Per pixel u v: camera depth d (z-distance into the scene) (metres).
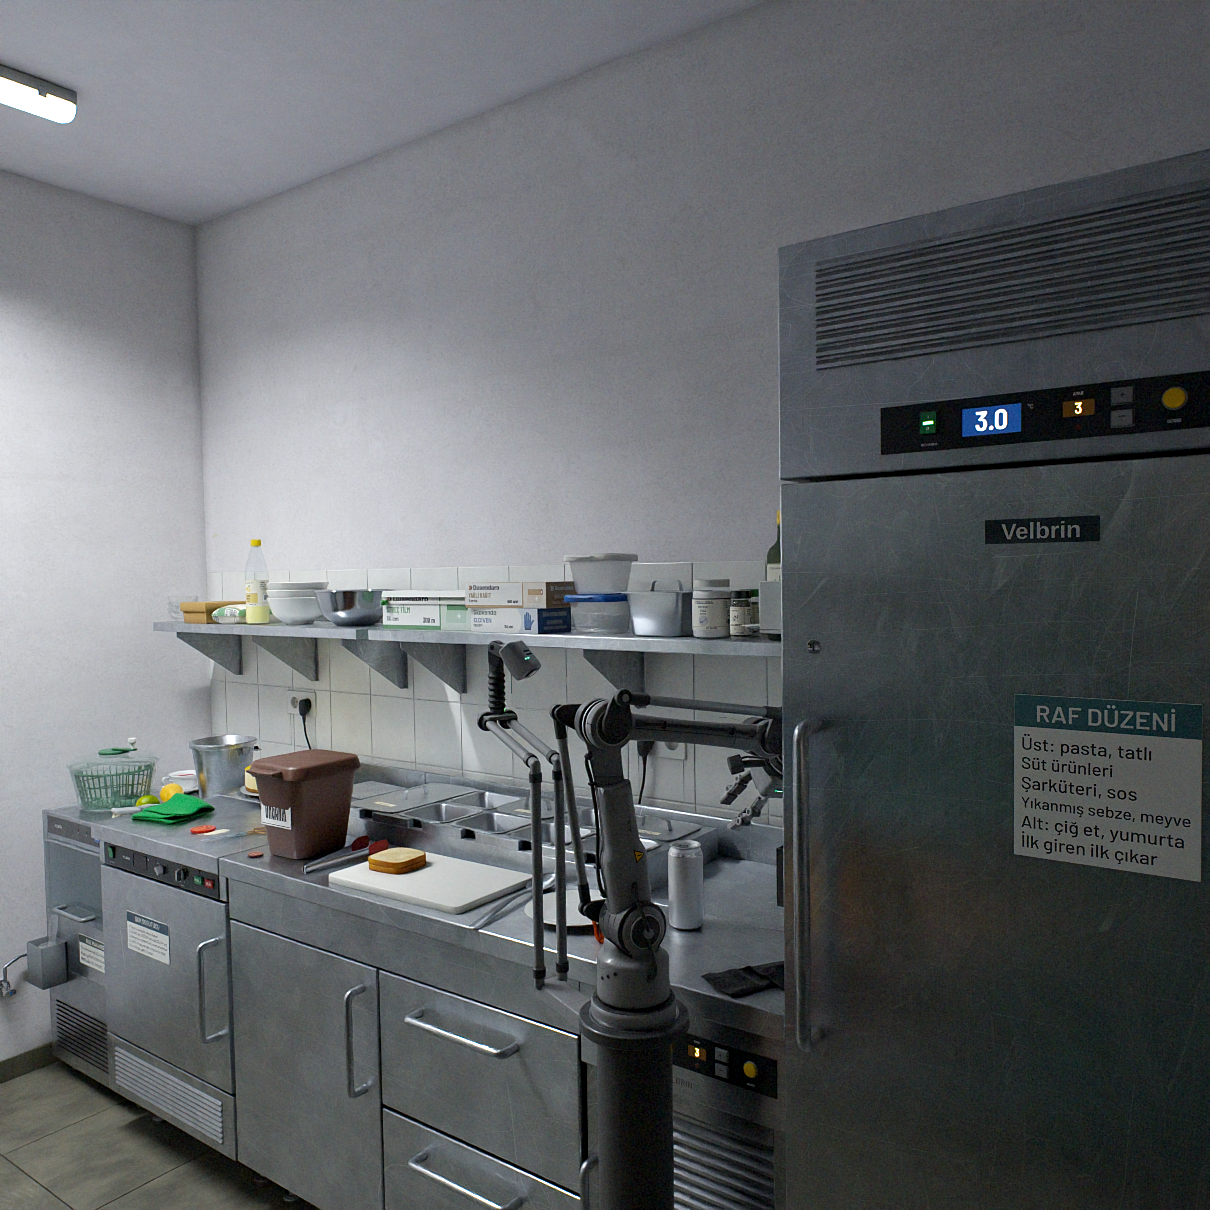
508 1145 1.904
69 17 2.267
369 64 2.498
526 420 2.725
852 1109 1.381
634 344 2.502
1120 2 1.828
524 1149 1.879
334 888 2.164
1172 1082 1.143
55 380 3.242
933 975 1.304
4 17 2.263
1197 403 1.100
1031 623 1.212
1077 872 1.194
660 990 1.484
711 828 2.336
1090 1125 1.198
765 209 2.271
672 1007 1.494
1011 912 1.242
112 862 2.766
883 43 2.093
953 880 1.283
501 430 2.781
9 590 3.138
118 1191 2.570
